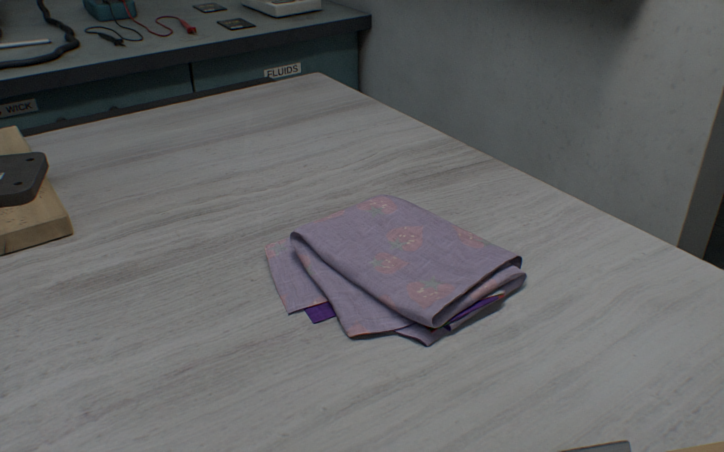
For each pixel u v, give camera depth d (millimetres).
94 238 436
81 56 1158
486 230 440
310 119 616
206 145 567
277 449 284
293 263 398
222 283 390
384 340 345
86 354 338
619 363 328
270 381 319
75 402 309
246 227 446
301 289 380
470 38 1176
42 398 311
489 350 337
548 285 385
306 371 325
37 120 1146
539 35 1041
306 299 372
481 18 1138
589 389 313
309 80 716
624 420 296
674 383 316
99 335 351
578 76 1002
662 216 954
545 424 294
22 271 404
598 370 324
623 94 945
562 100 1043
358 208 418
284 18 1386
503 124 1174
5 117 1113
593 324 354
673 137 900
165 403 308
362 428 294
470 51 1187
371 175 513
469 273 365
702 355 332
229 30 1304
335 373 324
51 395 313
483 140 1233
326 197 482
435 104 1322
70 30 1270
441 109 1311
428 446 285
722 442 281
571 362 329
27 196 442
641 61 905
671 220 944
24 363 332
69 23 1370
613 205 1023
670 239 955
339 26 1375
